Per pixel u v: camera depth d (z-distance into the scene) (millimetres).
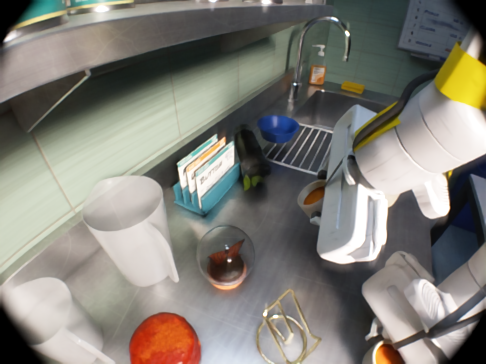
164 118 541
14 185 304
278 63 1032
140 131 492
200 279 420
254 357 325
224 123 741
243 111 830
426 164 181
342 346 336
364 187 257
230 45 618
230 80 736
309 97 1129
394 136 194
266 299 395
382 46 1583
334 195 288
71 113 352
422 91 176
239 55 733
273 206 565
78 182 400
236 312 377
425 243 484
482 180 711
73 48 105
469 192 712
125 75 416
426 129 166
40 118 229
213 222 523
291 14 323
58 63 101
